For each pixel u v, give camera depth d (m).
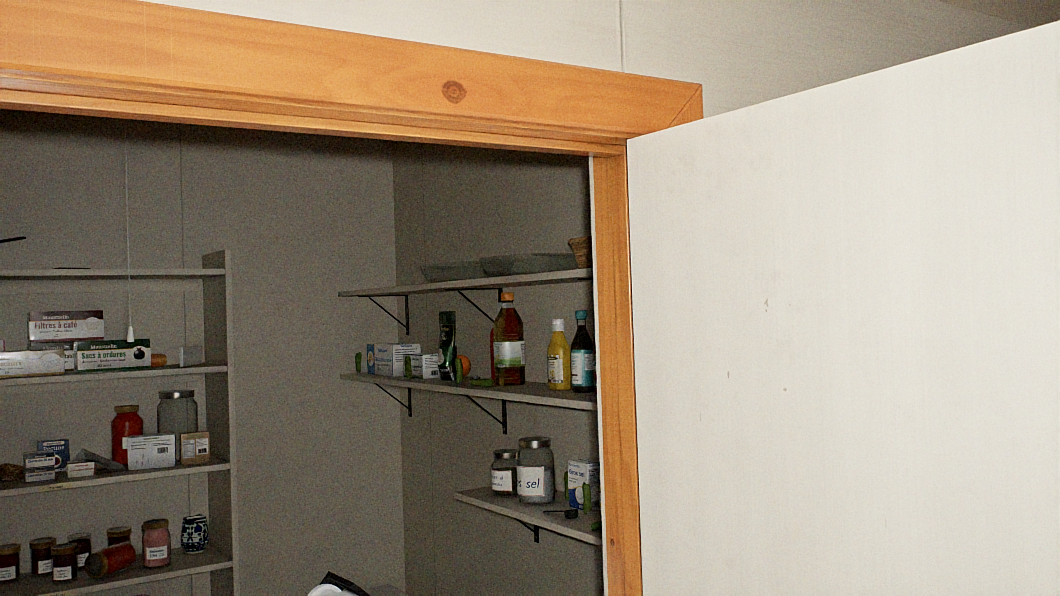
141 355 2.744
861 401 0.801
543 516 2.235
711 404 0.957
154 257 2.966
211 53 0.798
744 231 0.914
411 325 3.329
